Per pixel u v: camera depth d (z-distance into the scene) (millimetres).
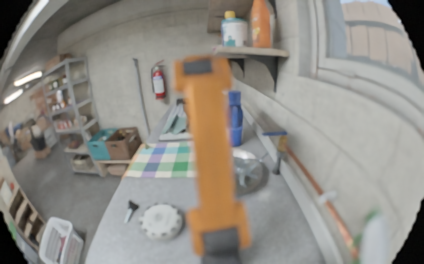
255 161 536
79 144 1752
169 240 318
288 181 465
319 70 339
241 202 225
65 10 631
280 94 527
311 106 348
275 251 271
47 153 2214
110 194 1503
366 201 153
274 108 595
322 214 285
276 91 558
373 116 151
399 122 88
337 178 251
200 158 195
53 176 1626
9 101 1803
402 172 75
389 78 112
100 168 1705
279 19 409
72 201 1286
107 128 1864
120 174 1807
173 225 329
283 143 458
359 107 185
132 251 275
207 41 1447
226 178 201
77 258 645
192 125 193
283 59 459
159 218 340
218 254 201
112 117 1795
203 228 201
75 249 687
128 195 451
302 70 385
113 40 1338
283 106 514
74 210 1174
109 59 1443
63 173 1741
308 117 367
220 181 200
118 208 397
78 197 1369
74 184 1564
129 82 1604
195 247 189
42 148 2051
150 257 268
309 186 362
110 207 395
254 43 433
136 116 1810
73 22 1033
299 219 339
